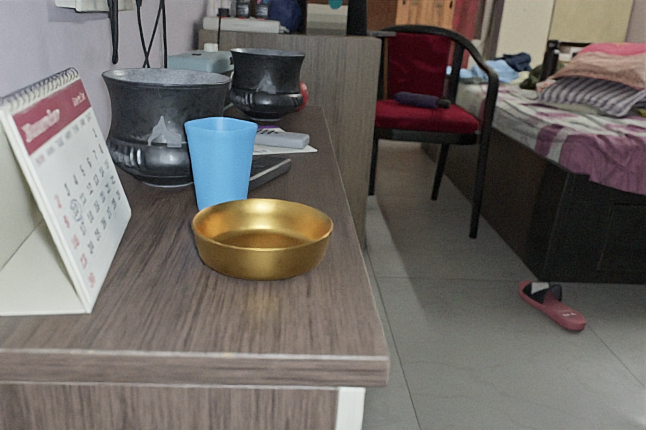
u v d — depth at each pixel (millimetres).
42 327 390
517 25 4927
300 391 385
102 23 873
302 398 387
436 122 2119
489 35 5061
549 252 1888
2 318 398
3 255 461
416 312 1689
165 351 372
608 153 1790
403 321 1635
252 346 383
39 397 377
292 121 1143
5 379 371
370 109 1763
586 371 1452
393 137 2143
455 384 1369
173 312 419
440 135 2128
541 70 2783
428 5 4189
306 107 1313
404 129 2134
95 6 747
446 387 1356
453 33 2469
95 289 428
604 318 1721
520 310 1738
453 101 2487
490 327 1632
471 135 2140
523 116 2243
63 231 396
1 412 380
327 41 1687
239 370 377
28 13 629
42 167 389
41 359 367
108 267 479
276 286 467
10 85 595
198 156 574
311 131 1061
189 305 430
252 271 459
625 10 4926
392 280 1882
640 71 2219
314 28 1748
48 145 411
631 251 1901
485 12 5059
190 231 568
